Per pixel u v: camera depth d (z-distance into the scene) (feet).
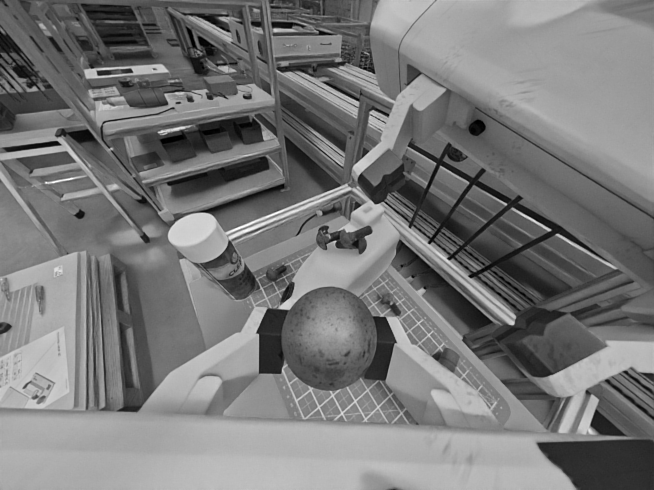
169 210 4.894
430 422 0.174
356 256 1.001
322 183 6.705
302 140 6.469
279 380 1.073
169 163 4.423
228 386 0.203
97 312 3.331
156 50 15.625
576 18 0.197
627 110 0.168
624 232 0.218
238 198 5.551
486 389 1.110
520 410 1.070
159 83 4.542
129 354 3.381
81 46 11.927
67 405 2.386
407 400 0.224
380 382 1.097
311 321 0.197
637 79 0.170
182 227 0.898
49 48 3.096
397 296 1.412
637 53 0.174
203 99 3.872
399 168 0.267
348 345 0.190
